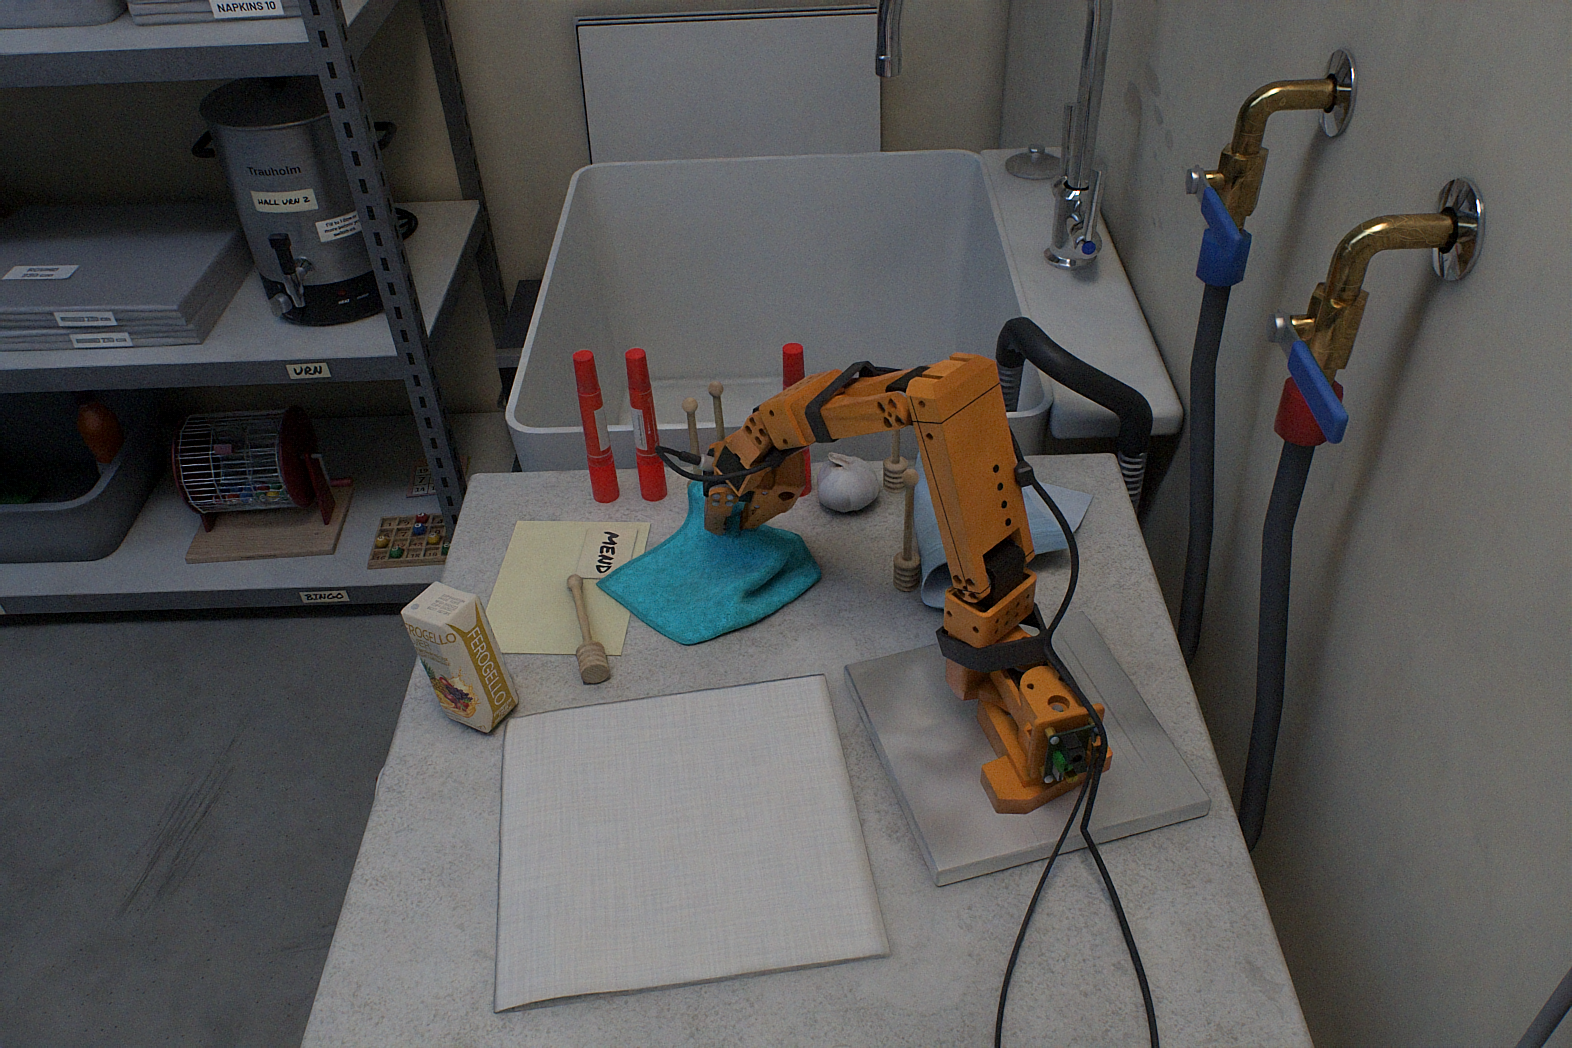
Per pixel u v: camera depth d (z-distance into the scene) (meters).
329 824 1.864
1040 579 0.968
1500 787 0.622
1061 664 0.765
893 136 2.121
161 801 1.909
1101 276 1.292
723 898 0.760
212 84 2.064
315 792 1.910
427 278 1.983
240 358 1.826
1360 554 0.773
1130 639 0.916
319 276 1.821
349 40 1.551
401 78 2.057
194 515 2.273
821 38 1.953
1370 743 0.767
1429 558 0.686
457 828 0.814
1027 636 0.796
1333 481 0.809
